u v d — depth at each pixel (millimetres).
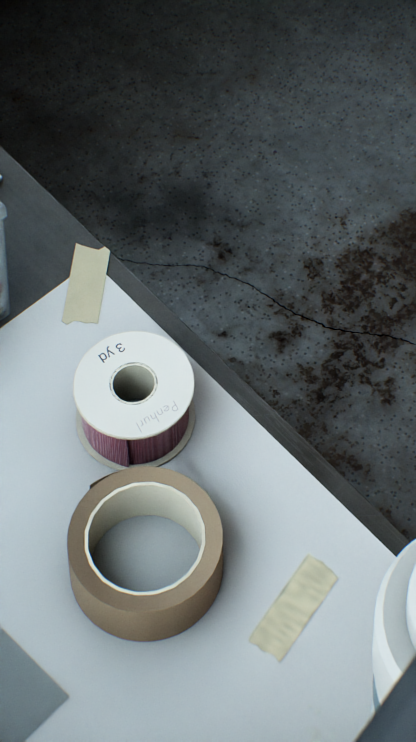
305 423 2363
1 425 1226
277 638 1129
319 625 1134
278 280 2502
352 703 1103
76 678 1115
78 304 1285
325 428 2358
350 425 2360
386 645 900
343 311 2469
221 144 2651
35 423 1226
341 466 2323
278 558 1162
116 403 1199
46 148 2652
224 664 1119
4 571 1160
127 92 2716
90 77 2735
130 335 1231
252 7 2818
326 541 1169
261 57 2754
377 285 2494
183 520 1173
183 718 1099
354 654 1122
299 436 1218
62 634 1133
